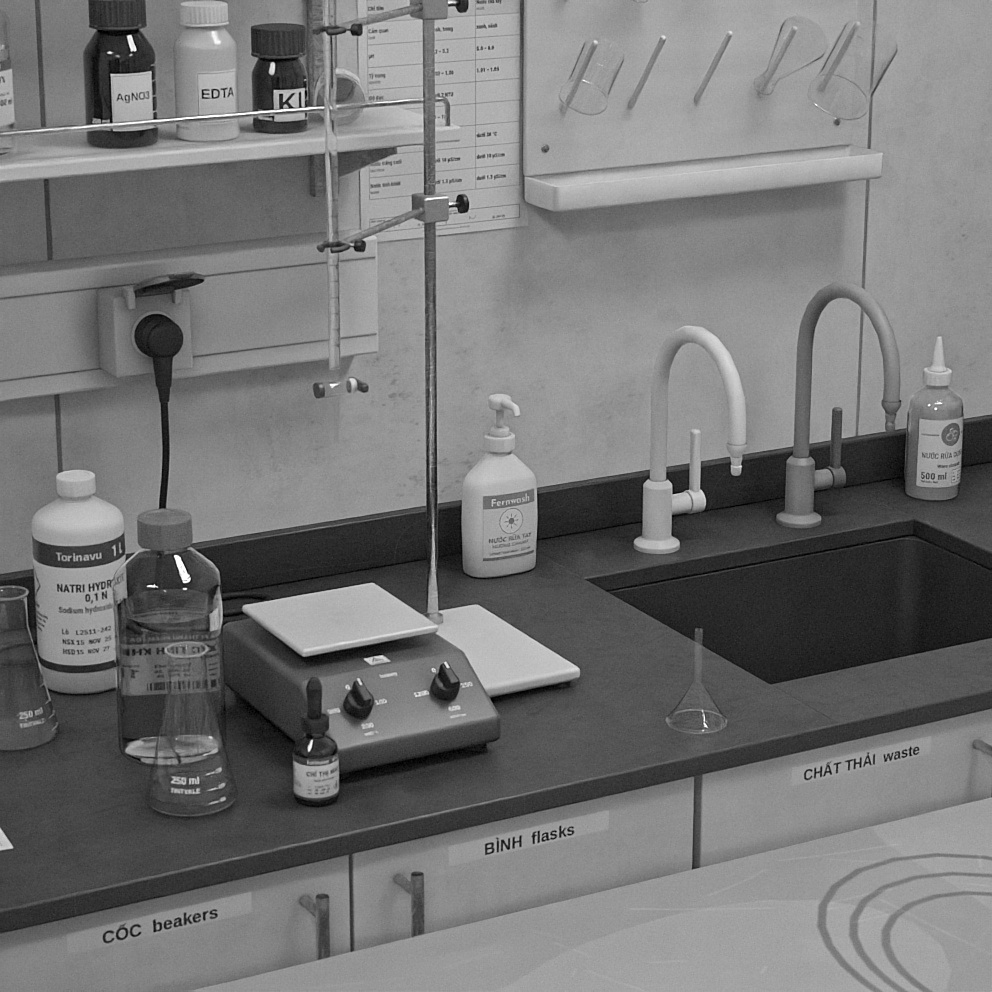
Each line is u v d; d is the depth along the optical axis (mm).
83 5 2676
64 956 2238
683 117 3046
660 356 2986
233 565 2902
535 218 2999
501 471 2934
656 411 3014
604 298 3073
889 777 2644
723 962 2232
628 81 2997
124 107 2536
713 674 2679
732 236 3138
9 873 2230
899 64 3192
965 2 3217
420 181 2914
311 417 2925
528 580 2955
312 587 2930
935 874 2397
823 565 3128
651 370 3131
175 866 2244
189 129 2586
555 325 3049
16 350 2678
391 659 2498
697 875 2394
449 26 2882
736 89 3072
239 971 2327
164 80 2739
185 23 2568
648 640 2772
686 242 3108
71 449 2795
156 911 2271
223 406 2869
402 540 3000
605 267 3062
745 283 3165
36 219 2710
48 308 2683
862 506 3222
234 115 2566
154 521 2409
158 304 2686
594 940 2270
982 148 3288
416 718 2446
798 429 3122
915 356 3321
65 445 2790
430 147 2616
